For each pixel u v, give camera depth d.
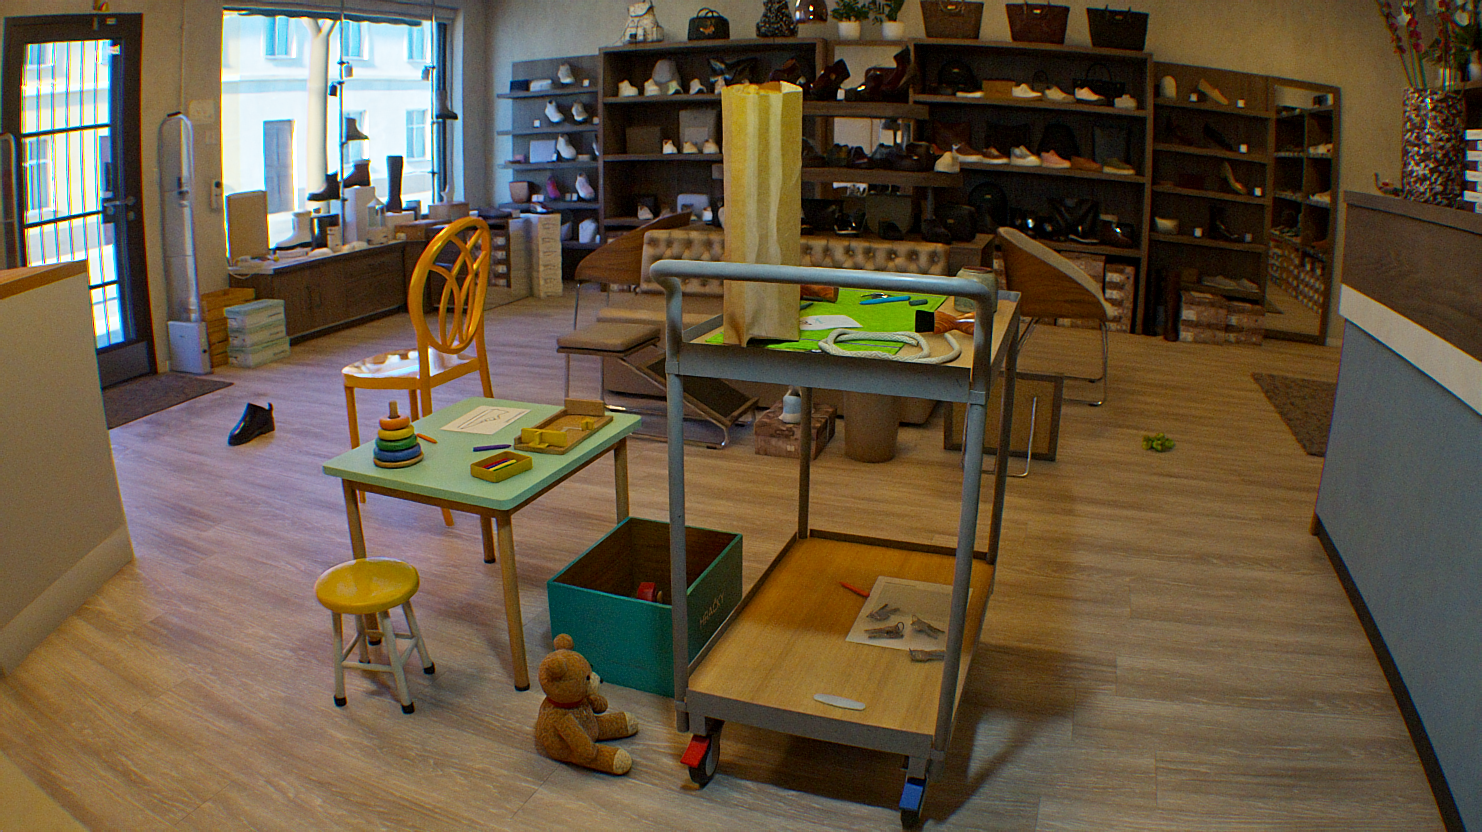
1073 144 5.780
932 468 3.265
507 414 2.268
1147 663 1.964
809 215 4.541
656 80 6.640
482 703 1.846
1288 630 2.043
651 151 6.825
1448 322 1.540
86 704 1.634
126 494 2.865
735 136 1.314
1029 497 2.988
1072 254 5.702
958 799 1.557
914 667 1.647
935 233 4.055
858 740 1.460
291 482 3.053
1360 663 1.845
